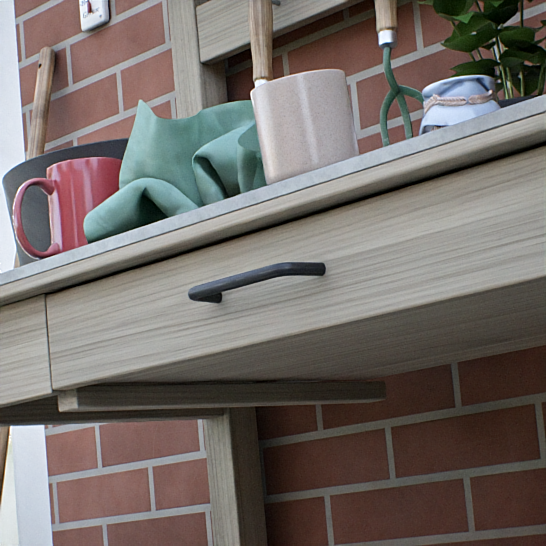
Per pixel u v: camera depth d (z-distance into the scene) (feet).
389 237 3.887
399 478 6.121
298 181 4.000
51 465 7.684
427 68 6.083
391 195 3.887
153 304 4.508
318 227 4.059
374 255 3.920
